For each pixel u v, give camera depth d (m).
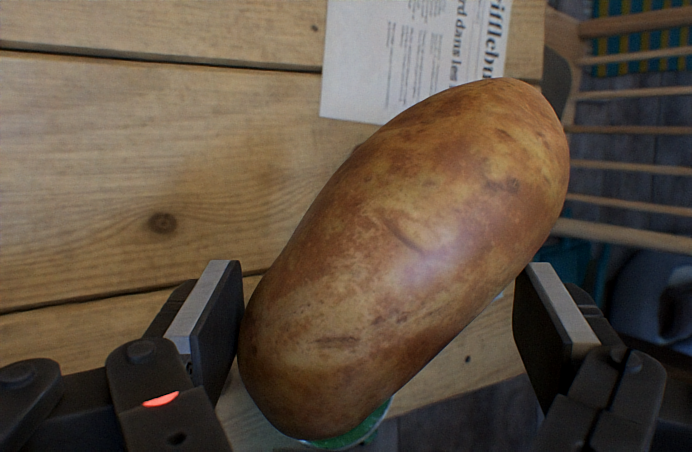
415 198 0.121
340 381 0.123
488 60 0.547
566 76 1.022
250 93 0.424
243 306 0.153
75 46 0.361
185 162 0.404
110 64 0.372
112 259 0.386
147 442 0.080
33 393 0.098
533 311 0.131
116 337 0.394
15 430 0.092
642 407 0.093
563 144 0.139
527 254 0.130
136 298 0.399
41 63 0.352
